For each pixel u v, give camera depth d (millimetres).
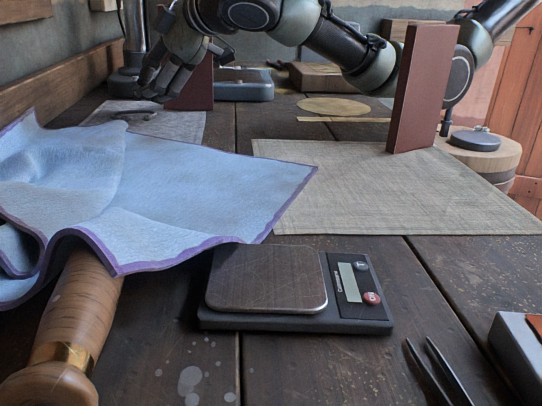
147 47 828
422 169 527
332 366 244
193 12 541
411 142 579
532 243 379
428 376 234
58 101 674
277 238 369
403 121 553
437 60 542
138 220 273
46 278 238
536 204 2183
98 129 561
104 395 220
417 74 531
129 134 582
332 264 310
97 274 205
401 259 347
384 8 1560
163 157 509
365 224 394
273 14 492
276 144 590
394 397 227
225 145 582
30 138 560
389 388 232
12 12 545
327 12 538
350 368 244
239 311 257
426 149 598
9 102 525
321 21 536
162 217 384
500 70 2007
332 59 590
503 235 389
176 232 284
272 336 264
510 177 1473
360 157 557
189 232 289
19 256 290
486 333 273
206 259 335
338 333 262
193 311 280
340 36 563
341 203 432
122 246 229
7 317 262
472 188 481
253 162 517
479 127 1562
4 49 560
